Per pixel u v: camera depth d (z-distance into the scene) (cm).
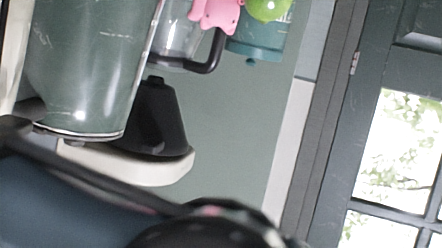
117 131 65.7
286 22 103.8
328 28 241.3
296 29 114.0
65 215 6.9
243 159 120.3
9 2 38.9
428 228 247.0
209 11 70.9
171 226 6.3
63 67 59.7
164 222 6.7
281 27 103.2
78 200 7.1
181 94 120.5
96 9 58.1
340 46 240.0
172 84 120.5
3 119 39.8
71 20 58.2
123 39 60.5
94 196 7.4
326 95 244.3
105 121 63.3
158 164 87.6
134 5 59.7
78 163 7.4
